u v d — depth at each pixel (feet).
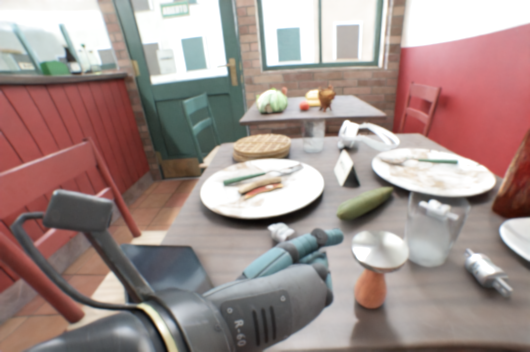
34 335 3.418
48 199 4.291
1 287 3.610
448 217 1.286
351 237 1.287
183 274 1.024
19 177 1.733
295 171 1.979
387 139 2.511
